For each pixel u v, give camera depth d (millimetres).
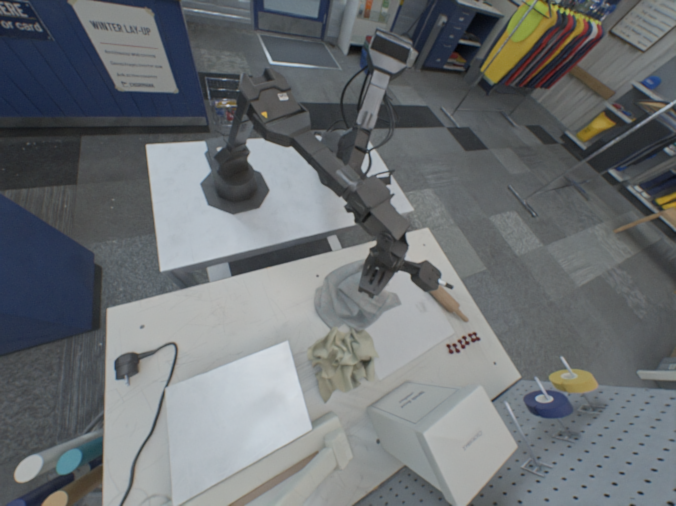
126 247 1404
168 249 603
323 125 2506
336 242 1628
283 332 568
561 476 343
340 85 3024
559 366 1763
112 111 1624
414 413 404
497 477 385
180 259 598
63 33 1239
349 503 448
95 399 1055
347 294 603
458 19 3382
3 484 883
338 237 1834
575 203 3058
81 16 1210
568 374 475
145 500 387
